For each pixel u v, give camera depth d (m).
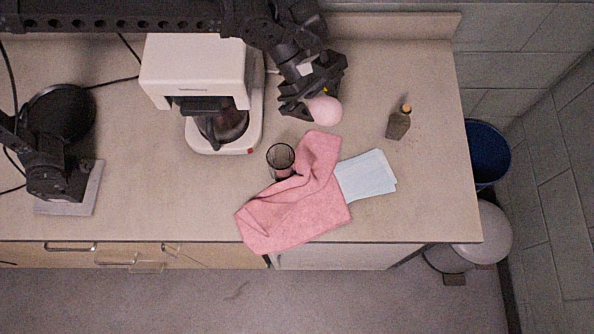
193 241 0.913
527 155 1.528
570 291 1.278
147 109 1.035
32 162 0.769
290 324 1.672
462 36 1.134
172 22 0.560
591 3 1.013
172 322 1.678
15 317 1.688
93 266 1.615
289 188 0.925
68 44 1.114
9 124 0.682
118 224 0.921
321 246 1.164
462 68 1.277
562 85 1.321
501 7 1.028
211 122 0.828
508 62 1.246
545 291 1.411
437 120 1.017
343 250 1.228
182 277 1.746
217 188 0.952
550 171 1.385
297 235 0.905
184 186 0.955
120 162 0.979
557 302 1.344
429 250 1.676
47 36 1.107
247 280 1.740
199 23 0.599
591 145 1.187
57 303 1.709
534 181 1.481
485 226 1.430
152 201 0.941
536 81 1.344
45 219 0.926
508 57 1.223
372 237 0.906
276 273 1.750
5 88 1.061
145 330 1.666
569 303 1.283
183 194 0.947
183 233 0.912
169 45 0.718
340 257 1.366
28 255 1.344
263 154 0.985
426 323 1.670
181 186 0.955
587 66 1.204
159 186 0.955
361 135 1.003
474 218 0.921
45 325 1.676
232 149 0.949
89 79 1.070
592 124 1.183
